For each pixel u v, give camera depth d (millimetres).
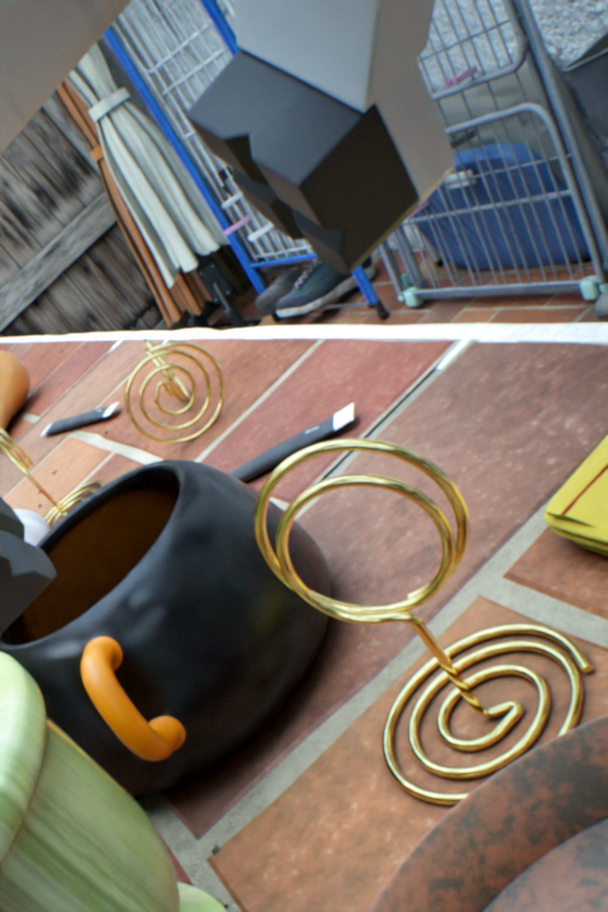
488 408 296
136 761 261
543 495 246
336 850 214
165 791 281
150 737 235
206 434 468
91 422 634
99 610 253
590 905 154
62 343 944
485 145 1553
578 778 163
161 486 307
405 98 72
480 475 274
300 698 265
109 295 2896
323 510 330
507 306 1597
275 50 77
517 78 1272
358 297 2154
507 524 249
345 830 217
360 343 408
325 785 233
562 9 1250
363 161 75
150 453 512
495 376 306
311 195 76
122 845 175
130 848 177
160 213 2403
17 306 2830
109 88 2321
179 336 643
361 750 232
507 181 1464
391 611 199
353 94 71
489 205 1518
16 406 825
